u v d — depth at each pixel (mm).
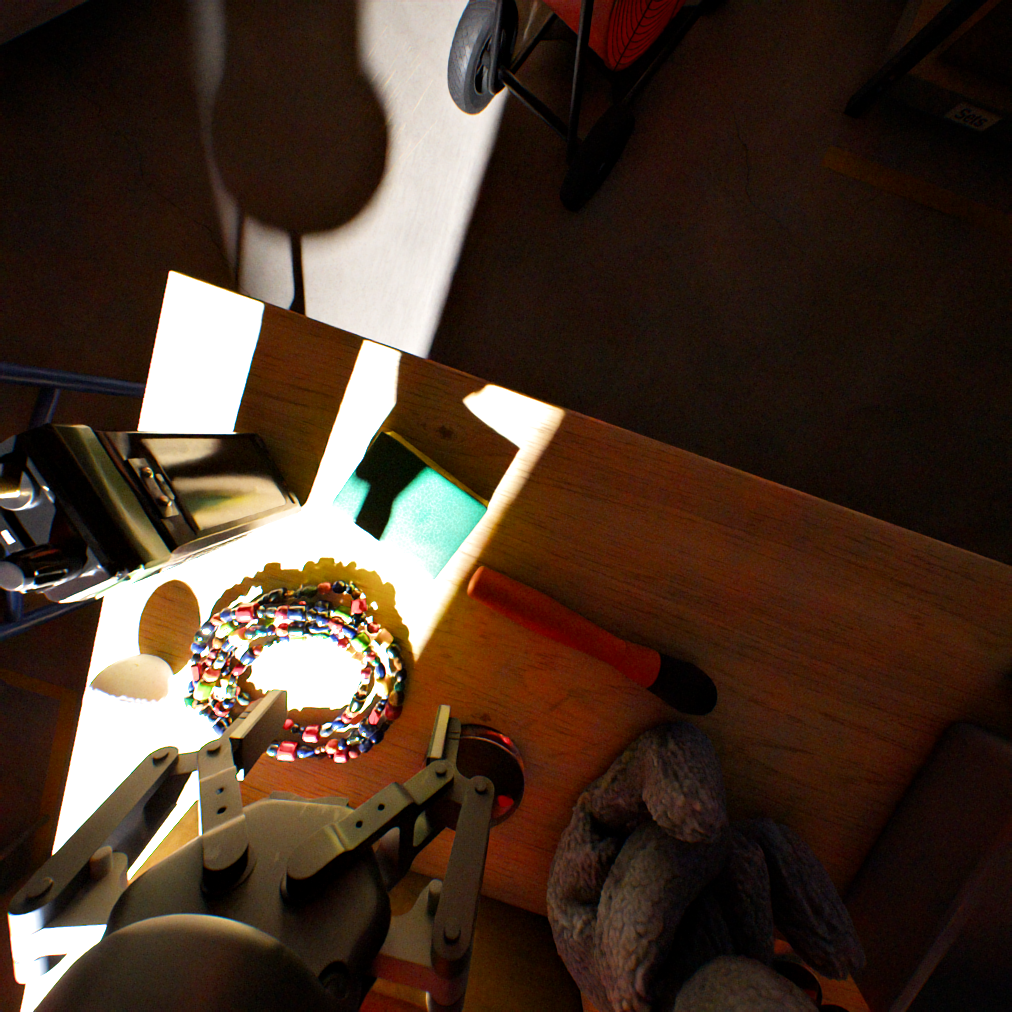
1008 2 727
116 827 131
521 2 937
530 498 249
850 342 1042
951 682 264
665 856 225
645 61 916
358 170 998
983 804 236
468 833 141
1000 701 266
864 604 257
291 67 965
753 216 1000
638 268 1023
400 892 277
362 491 226
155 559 140
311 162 997
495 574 242
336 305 1048
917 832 261
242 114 983
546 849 289
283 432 246
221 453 196
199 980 82
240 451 211
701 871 226
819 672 264
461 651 266
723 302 1032
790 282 1022
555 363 1062
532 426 243
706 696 236
